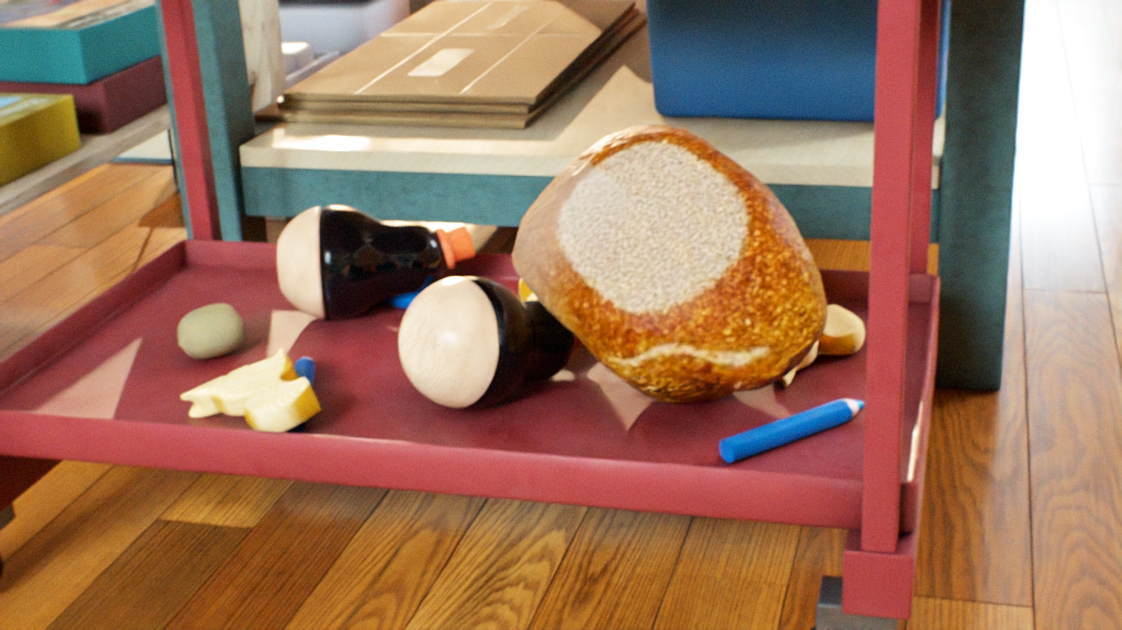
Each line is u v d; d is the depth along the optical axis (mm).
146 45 1664
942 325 1359
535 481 962
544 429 1040
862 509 889
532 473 960
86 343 1223
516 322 1042
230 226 1508
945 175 1310
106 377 1157
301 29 2392
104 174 2167
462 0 2188
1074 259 1675
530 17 1917
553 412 1065
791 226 1018
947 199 1317
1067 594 1061
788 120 1491
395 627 1060
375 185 1468
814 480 912
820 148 1394
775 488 920
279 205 1503
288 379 1061
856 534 916
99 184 2120
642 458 994
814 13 1439
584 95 1624
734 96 1493
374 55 1745
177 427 1018
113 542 1188
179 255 1377
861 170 1342
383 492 1244
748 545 1141
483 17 1931
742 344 996
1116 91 2349
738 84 1487
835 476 959
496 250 1788
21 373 1155
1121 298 1563
